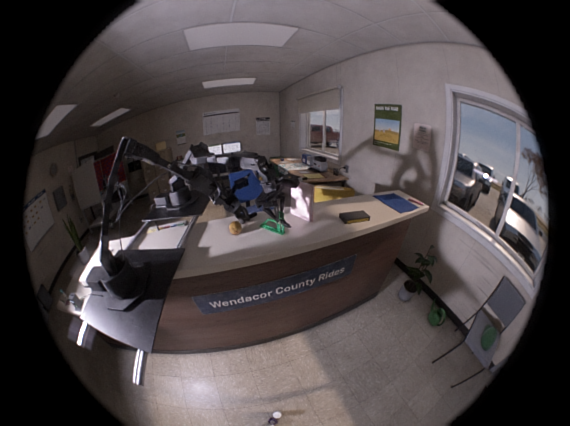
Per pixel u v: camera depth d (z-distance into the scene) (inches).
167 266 16.92
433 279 49.72
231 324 33.33
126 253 17.78
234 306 30.12
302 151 149.13
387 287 60.72
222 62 66.57
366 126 73.15
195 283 24.38
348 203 34.45
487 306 20.16
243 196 80.80
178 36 26.03
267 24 32.95
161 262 17.37
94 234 87.89
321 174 100.20
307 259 30.46
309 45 52.62
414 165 53.76
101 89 26.76
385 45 36.04
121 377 15.21
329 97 90.26
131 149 10.23
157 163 14.13
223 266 19.88
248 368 35.64
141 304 11.46
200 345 35.08
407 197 38.82
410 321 43.87
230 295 28.19
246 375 33.40
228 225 27.28
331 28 34.05
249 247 22.47
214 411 20.04
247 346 42.08
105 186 91.82
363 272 41.86
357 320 49.64
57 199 37.75
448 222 42.57
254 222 28.08
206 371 32.20
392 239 40.05
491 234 25.78
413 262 61.11
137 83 49.01
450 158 37.43
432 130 40.19
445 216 43.54
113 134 107.47
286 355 40.31
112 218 116.14
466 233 34.70
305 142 150.87
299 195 27.61
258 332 39.15
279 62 77.51
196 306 26.98
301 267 30.97
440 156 40.69
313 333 47.09
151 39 18.78
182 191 31.29
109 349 22.16
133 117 112.86
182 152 162.14
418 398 15.54
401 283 61.17
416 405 13.38
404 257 66.40
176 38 26.81
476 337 14.25
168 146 151.52
